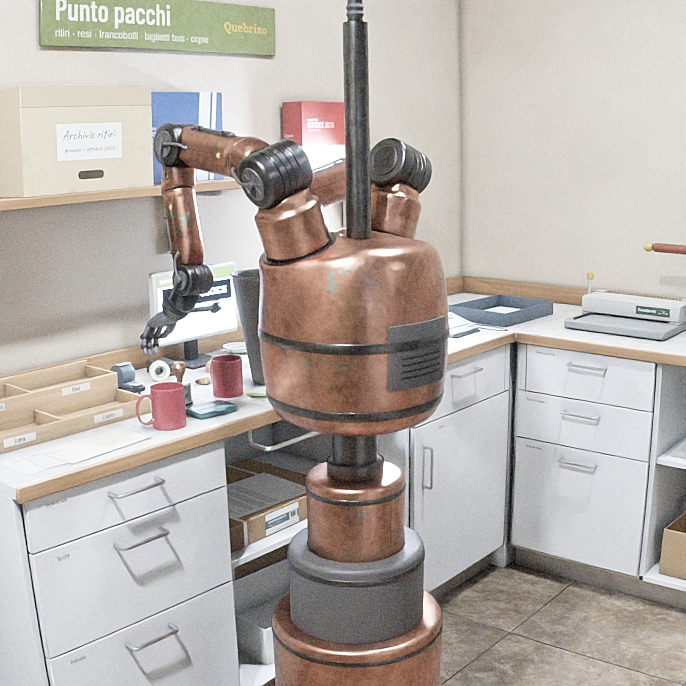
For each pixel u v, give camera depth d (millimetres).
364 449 1996
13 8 2289
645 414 2925
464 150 3931
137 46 2601
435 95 3752
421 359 1848
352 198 1896
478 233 3958
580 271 3674
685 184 3320
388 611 1974
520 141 3749
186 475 2142
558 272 3740
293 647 1992
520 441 3257
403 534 2051
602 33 3422
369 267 1782
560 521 3198
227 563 2276
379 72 3465
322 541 2001
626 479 3004
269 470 2805
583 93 3526
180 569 2158
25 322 2458
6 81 2311
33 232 2443
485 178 3888
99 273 2628
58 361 2556
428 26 3665
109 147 2318
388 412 1838
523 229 3812
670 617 2949
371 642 1976
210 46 2809
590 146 3549
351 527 1965
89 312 2618
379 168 2020
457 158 3922
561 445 3156
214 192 2645
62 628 1908
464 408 3025
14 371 2448
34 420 2201
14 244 2402
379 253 1797
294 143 1809
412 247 1847
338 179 2123
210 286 2050
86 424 2162
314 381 1834
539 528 3259
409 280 1812
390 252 1806
